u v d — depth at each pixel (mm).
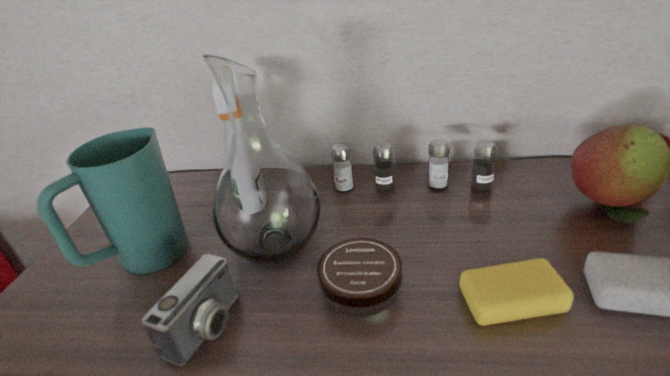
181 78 744
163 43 712
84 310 548
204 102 765
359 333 471
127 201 527
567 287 455
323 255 532
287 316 503
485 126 731
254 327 495
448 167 746
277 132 783
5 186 932
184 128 800
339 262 517
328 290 482
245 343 477
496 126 729
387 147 663
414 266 550
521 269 482
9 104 813
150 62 733
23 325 538
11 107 816
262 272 572
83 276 605
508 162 739
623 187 526
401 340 458
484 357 429
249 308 520
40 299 575
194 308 463
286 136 786
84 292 577
